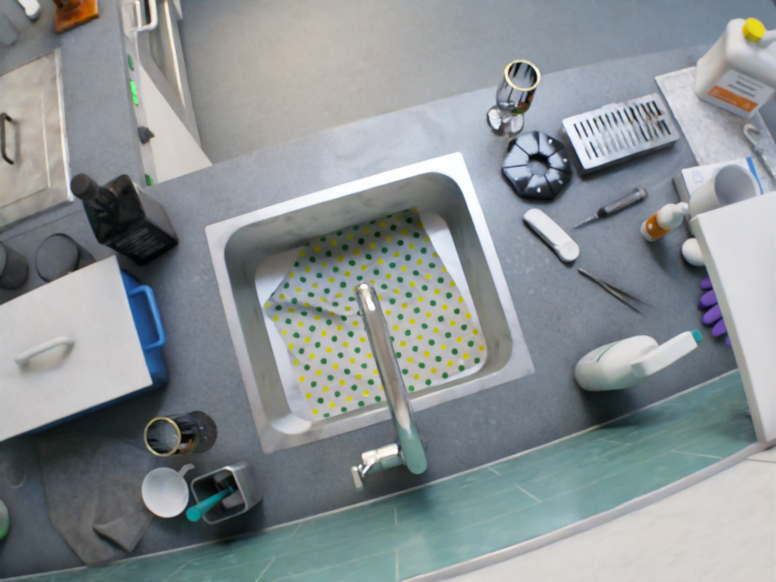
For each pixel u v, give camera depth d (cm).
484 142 102.9
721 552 30.3
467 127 103.4
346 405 112.4
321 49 207.3
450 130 103.3
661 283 98.4
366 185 101.5
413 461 63.5
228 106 203.7
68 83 106.2
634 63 105.8
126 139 103.7
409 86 204.3
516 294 98.2
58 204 100.9
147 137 115.3
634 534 40.1
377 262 117.8
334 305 115.2
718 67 93.3
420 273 117.4
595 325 97.2
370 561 55.1
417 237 118.2
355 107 203.1
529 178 99.5
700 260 95.3
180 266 99.5
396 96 203.7
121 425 94.9
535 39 207.7
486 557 45.4
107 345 85.1
